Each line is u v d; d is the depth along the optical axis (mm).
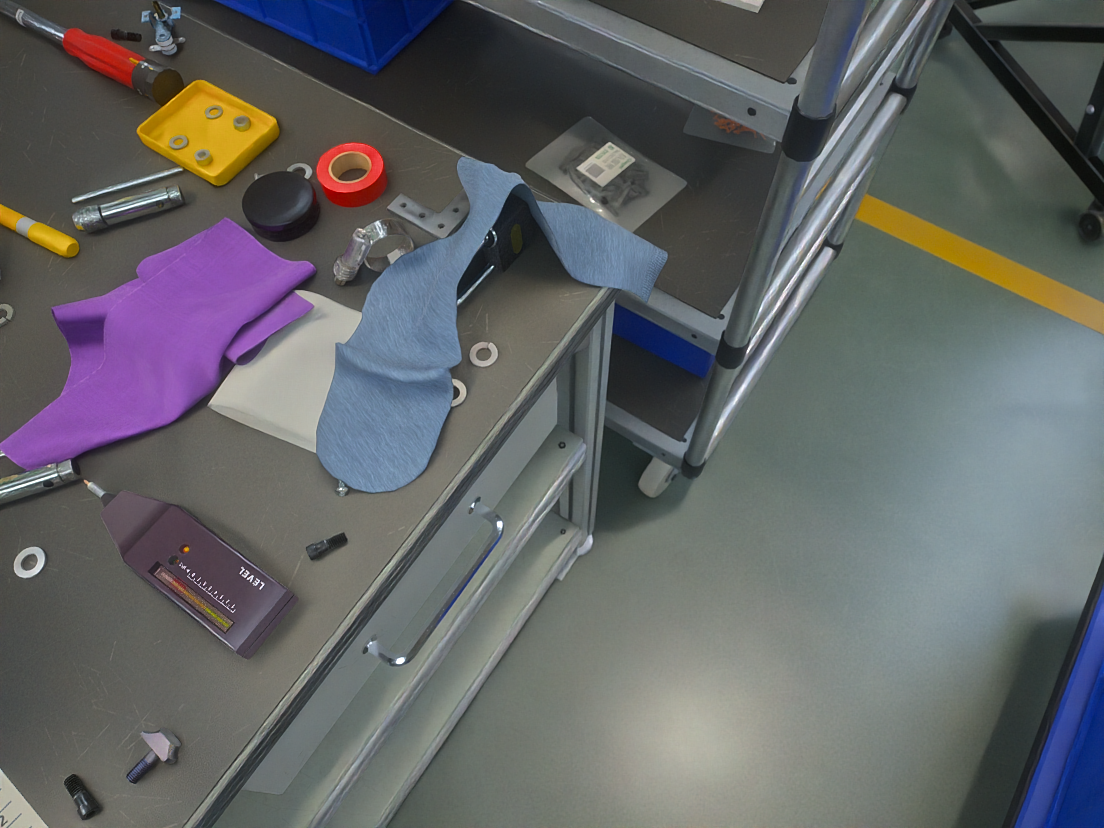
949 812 1147
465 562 864
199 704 505
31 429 579
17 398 604
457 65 1121
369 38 1057
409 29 1123
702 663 1243
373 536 554
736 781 1168
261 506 564
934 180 1681
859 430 1421
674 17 670
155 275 620
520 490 901
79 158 713
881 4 691
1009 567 1308
